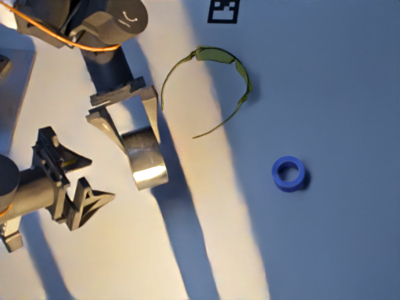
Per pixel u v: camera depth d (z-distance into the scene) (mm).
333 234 1015
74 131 1176
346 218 1021
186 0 1241
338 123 1085
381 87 1096
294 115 1106
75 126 1180
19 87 1225
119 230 1085
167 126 1144
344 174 1049
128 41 1230
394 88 1091
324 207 1035
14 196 816
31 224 1120
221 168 1094
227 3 1220
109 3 822
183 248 1052
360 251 997
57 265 1082
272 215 1046
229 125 1122
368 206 1022
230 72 1162
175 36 1214
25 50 1256
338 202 1033
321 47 1147
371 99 1091
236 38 1187
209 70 1172
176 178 1102
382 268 981
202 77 1169
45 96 1217
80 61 1233
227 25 1202
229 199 1070
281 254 1018
